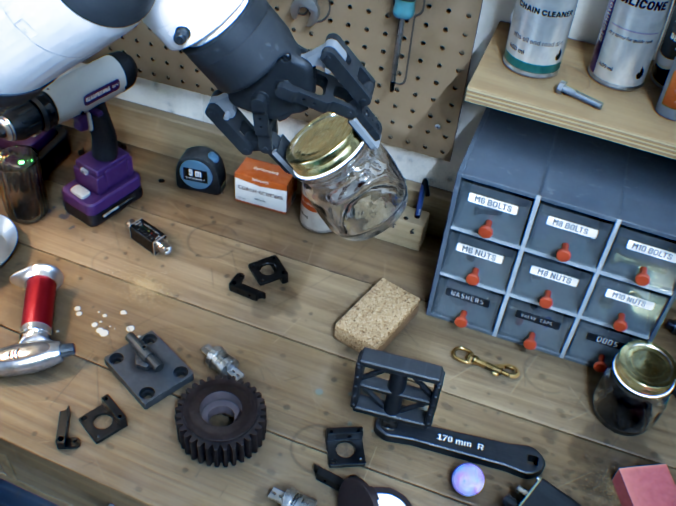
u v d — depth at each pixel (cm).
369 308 98.3
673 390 93.4
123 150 110.6
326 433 85.6
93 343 94.5
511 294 94.3
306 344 97.1
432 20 92.7
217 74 57.6
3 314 96.8
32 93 52.4
